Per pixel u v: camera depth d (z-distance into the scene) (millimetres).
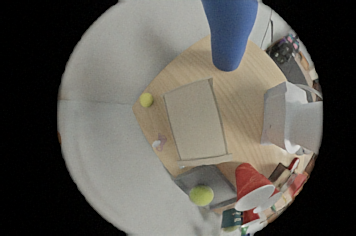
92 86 98
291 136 63
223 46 93
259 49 133
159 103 224
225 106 174
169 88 214
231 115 171
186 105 139
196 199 123
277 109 96
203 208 180
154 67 226
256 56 140
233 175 165
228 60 122
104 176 69
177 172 212
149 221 52
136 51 137
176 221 87
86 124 85
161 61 223
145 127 242
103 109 158
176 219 94
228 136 173
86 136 75
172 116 147
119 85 180
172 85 211
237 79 164
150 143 237
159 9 60
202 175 179
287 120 70
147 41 131
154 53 179
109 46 69
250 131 157
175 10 78
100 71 96
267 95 136
